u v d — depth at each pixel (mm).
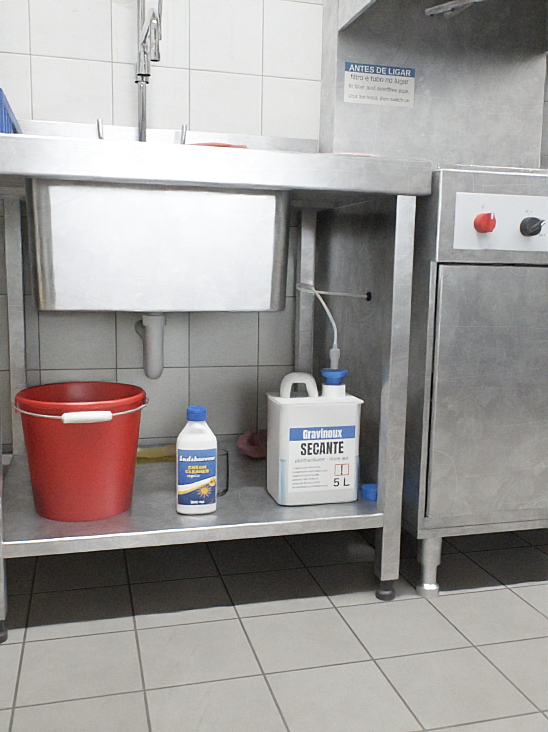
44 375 1914
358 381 1752
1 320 1866
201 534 1362
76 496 1363
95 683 1176
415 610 1448
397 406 1428
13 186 1657
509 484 1474
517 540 1835
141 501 1504
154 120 1892
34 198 1275
